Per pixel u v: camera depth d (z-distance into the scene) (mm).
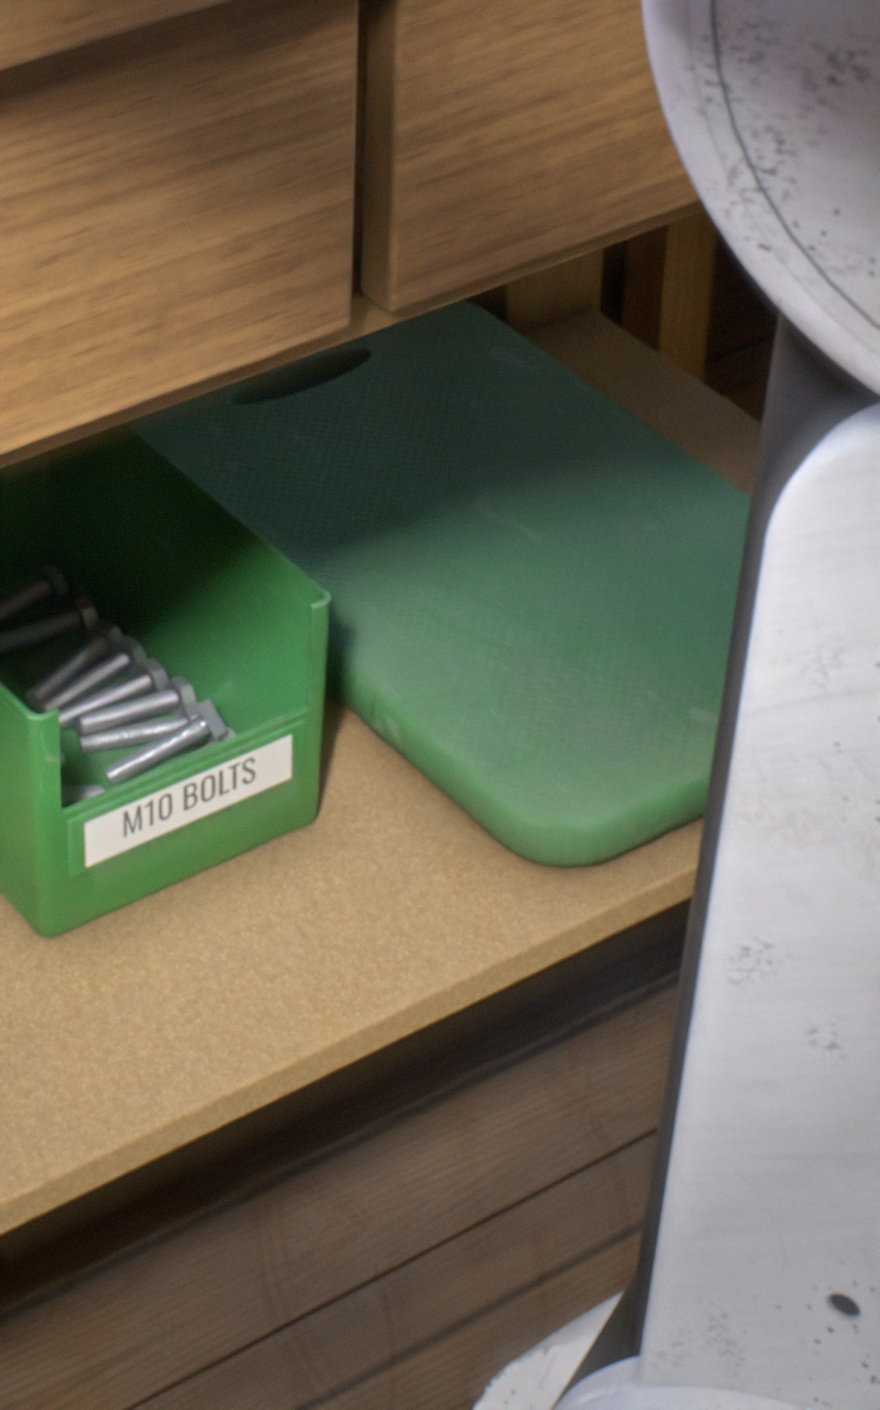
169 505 1528
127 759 1509
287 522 1645
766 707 629
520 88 1073
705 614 1581
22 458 1051
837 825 634
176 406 1732
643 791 1473
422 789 1517
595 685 1536
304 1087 1755
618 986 1817
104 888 1435
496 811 1473
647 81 1105
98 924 1442
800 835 640
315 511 1653
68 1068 1370
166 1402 1580
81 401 1026
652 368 1814
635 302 1991
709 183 540
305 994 1406
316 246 1053
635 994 1811
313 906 1452
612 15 1081
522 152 1087
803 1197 685
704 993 672
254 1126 1730
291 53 1010
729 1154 690
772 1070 672
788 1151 681
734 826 647
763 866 648
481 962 1422
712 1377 725
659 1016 1797
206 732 1510
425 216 1075
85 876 1425
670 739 1503
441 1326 1619
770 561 612
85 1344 1610
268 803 1471
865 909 640
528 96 1076
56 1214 1679
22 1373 1595
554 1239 1665
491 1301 1632
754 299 2134
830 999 656
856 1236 683
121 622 1604
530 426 1716
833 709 621
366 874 1469
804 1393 713
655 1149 721
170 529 1534
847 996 653
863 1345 697
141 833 1428
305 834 1492
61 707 1551
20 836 1414
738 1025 671
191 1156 1712
